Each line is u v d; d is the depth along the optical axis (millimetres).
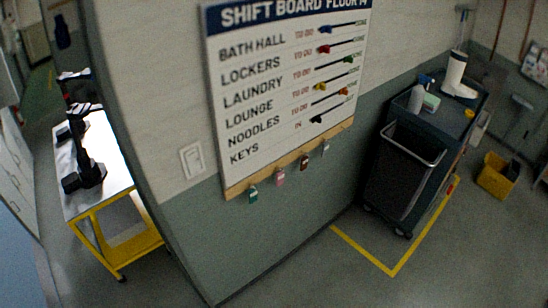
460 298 1473
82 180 1267
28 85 4249
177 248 957
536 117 2252
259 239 1386
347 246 1892
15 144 1900
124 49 502
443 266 1696
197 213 950
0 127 1586
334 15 853
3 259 906
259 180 1067
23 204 1612
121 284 1582
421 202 1575
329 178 1571
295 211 1494
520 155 2611
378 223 2035
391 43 1267
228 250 1236
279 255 1705
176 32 566
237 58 701
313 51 883
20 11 4260
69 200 1180
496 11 2144
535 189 2197
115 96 535
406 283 1633
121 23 465
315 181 1462
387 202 1550
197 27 594
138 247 1599
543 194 2126
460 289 1528
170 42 570
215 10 578
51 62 5170
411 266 1730
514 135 2611
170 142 721
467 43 2642
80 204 1169
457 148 1229
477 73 2742
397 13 1160
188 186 853
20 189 1669
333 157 1459
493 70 2536
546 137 2200
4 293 732
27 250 1305
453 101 1597
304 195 1462
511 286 1437
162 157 727
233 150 880
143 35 515
